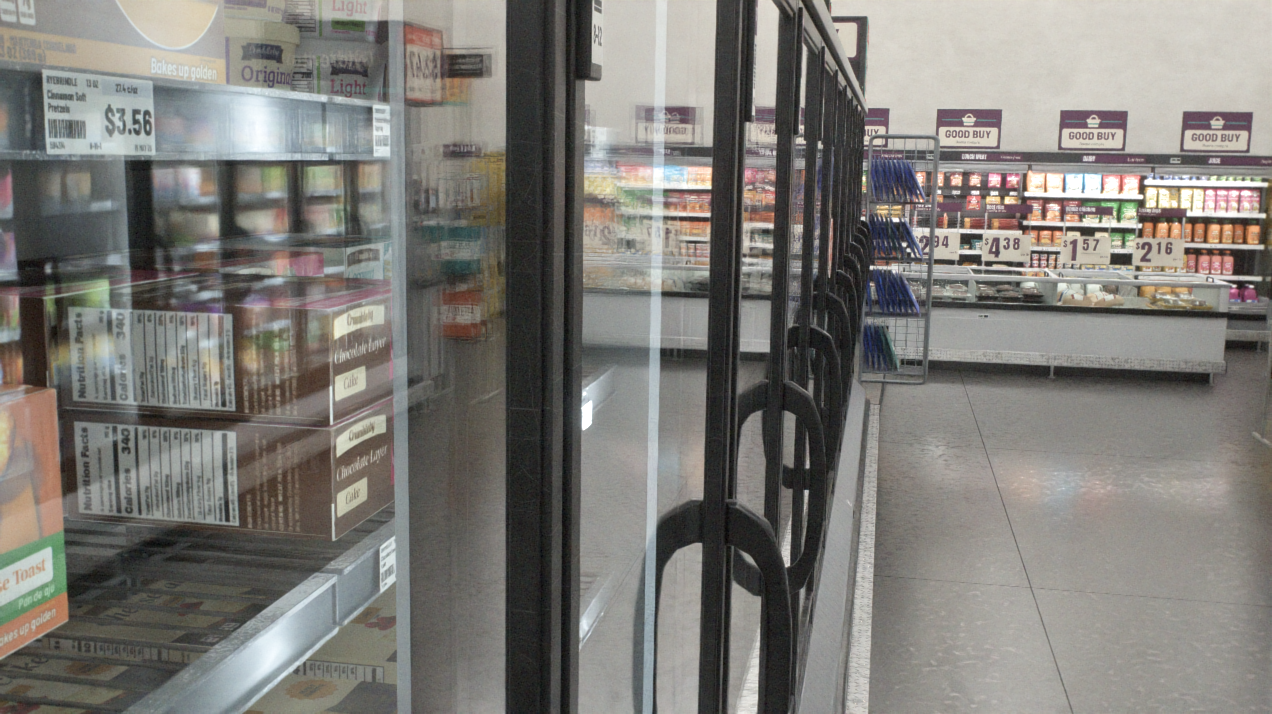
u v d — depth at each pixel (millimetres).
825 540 4695
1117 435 8715
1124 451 8234
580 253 702
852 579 4855
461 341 550
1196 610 5318
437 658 539
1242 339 12745
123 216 1562
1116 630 5074
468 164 548
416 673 514
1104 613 5263
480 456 584
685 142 1126
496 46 579
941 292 11187
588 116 761
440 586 538
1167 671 4673
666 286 1063
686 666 1292
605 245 824
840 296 5260
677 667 1230
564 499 708
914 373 8577
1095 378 11008
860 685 3987
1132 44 13604
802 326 2923
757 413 1926
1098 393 10293
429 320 510
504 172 600
